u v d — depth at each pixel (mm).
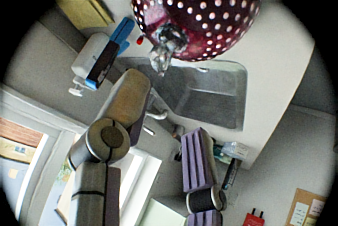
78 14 334
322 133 1397
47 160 591
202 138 84
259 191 1492
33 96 388
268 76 309
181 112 826
